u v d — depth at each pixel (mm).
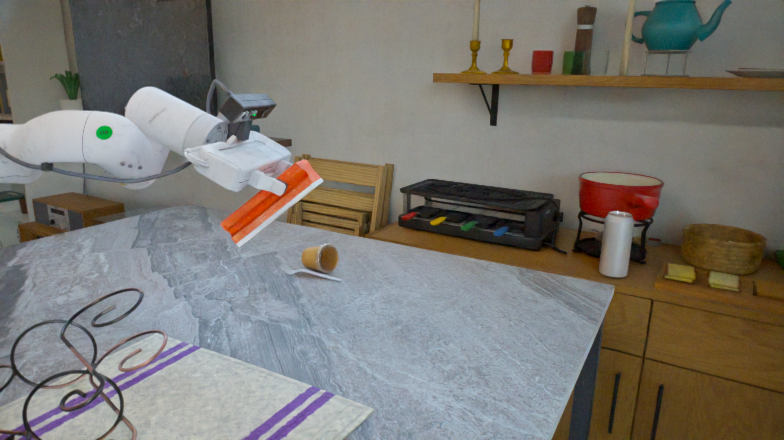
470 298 1041
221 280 1107
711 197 1516
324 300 1019
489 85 1781
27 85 2819
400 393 725
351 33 2013
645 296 1235
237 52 2332
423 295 1051
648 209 1371
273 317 944
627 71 1415
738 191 1479
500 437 640
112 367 768
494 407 698
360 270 1179
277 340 863
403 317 953
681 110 1509
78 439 617
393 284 1103
